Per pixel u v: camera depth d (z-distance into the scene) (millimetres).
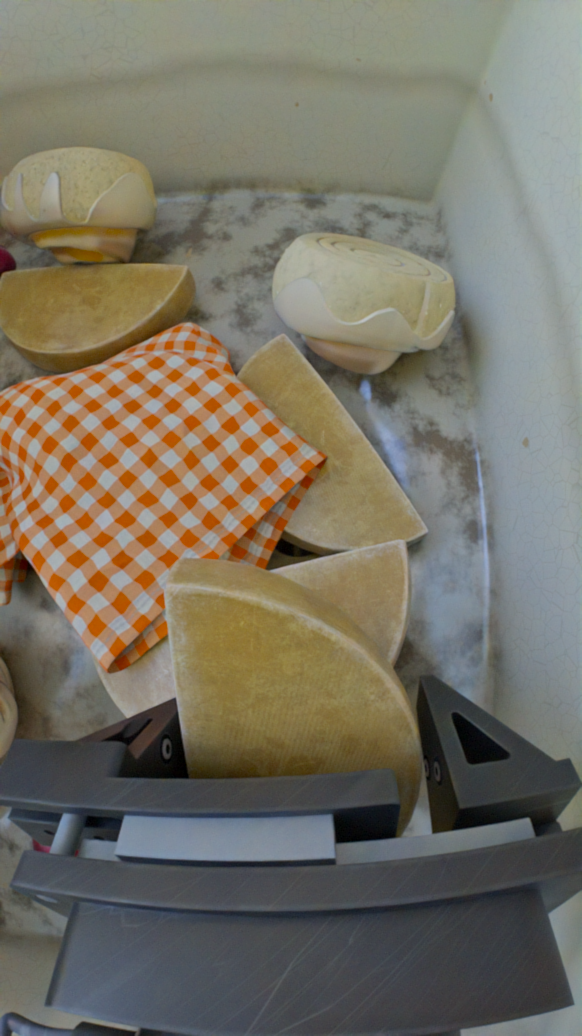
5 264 210
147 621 149
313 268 161
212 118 180
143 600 151
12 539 179
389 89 160
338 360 203
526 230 152
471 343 228
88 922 54
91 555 151
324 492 199
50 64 128
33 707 215
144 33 122
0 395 164
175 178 223
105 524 157
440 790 101
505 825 64
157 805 69
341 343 193
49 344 202
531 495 184
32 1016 142
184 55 138
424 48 133
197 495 170
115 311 203
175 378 173
